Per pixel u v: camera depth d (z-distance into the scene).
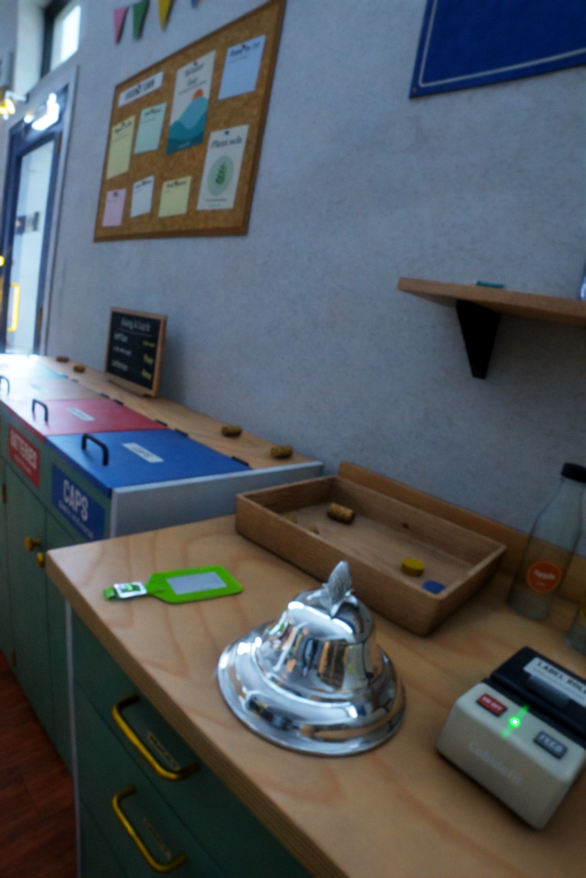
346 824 0.301
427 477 0.863
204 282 1.266
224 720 0.382
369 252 0.902
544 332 0.693
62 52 2.274
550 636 0.573
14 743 1.192
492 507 0.779
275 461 0.966
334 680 0.382
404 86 0.802
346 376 0.970
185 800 0.450
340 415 0.990
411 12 0.773
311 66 0.947
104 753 0.597
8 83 2.443
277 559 0.680
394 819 0.308
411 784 0.340
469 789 0.339
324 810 0.310
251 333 1.154
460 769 0.358
